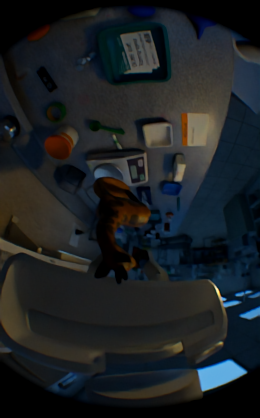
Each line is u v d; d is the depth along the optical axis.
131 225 0.183
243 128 0.824
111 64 0.149
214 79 0.143
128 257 0.076
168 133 0.306
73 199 0.626
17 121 0.175
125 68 0.158
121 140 0.357
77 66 0.139
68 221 0.618
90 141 0.364
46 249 0.447
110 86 0.207
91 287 0.071
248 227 1.461
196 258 5.798
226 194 1.855
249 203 1.484
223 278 4.950
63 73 0.154
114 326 0.054
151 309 0.071
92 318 0.053
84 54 0.115
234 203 1.846
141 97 0.232
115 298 0.071
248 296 2.988
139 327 0.058
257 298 2.276
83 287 0.069
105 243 0.101
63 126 0.299
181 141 0.333
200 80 0.159
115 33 0.067
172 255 5.526
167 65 0.133
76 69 0.146
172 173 0.460
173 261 5.380
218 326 0.060
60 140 0.276
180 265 5.209
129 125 0.309
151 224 0.932
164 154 0.388
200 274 5.228
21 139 0.267
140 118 0.286
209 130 0.277
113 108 0.264
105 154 0.392
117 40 0.086
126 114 0.279
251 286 4.156
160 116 0.274
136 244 3.426
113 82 0.181
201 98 0.202
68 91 0.206
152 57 0.127
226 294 4.451
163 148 0.367
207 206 2.276
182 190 0.542
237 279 4.691
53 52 0.081
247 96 0.205
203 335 0.053
